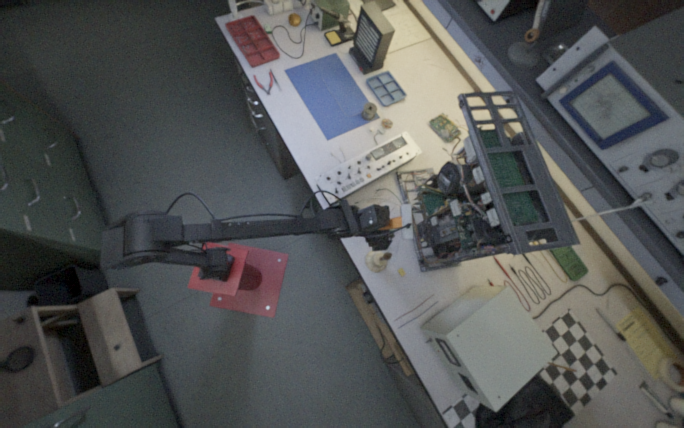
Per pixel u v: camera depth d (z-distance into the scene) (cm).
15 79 186.8
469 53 77.3
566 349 94.6
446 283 96.9
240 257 101.1
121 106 190.0
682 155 51.1
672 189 54.4
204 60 210.4
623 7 80.1
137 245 44.1
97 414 94.8
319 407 148.7
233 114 198.7
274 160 177.8
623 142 57.8
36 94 185.2
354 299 161.8
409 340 89.4
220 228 51.8
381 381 156.3
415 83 124.0
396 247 98.8
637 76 51.7
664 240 59.7
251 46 118.8
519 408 83.6
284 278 167.4
